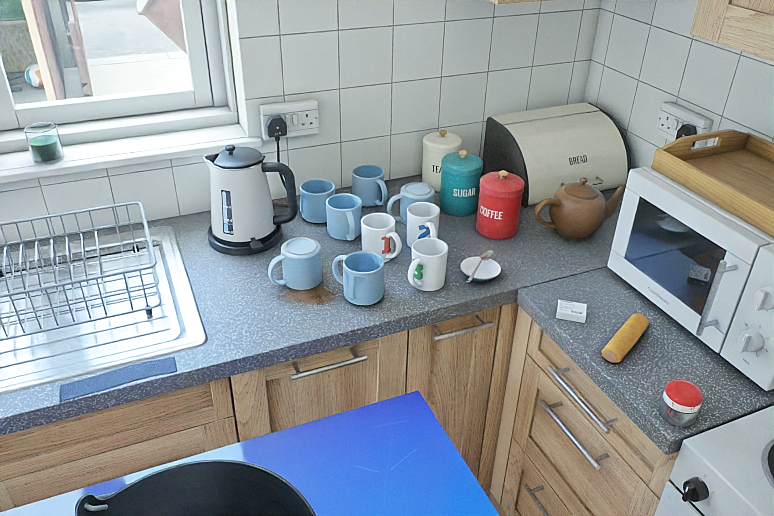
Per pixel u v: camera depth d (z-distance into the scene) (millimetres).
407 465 1209
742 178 1370
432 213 1637
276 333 1345
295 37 1631
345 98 1766
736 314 1238
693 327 1343
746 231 1206
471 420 1744
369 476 1186
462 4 1764
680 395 1133
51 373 1230
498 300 1492
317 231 1692
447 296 1466
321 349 1353
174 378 1242
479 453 1835
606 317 1414
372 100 1800
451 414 1711
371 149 1876
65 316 1383
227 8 1634
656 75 1799
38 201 1582
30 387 1201
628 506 1356
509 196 1608
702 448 1114
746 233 1199
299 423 1504
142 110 1736
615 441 1340
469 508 1134
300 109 1692
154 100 1735
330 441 1252
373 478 1183
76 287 1434
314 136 1785
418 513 1124
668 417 1155
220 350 1298
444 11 1754
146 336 1335
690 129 1660
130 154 1608
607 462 1379
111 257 1535
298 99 1714
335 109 1770
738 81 1571
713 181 1279
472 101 1931
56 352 1288
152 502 921
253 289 1472
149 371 1241
